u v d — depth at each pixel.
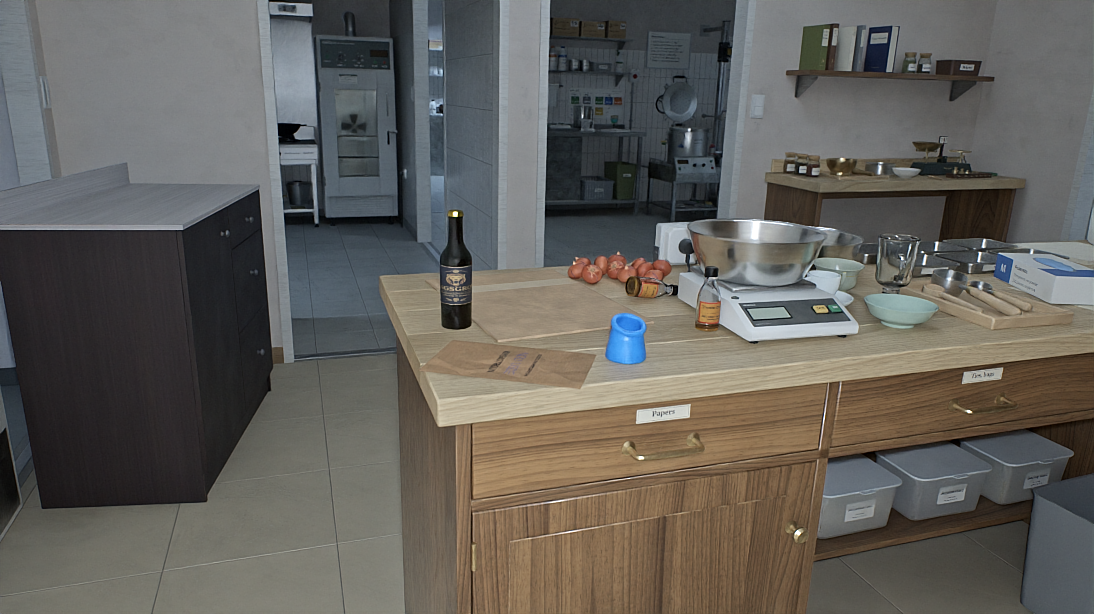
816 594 1.960
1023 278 1.622
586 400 1.051
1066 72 3.839
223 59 3.075
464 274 1.243
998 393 1.352
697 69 8.242
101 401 2.187
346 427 2.847
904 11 4.016
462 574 1.101
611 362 1.133
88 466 2.237
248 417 2.846
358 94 6.624
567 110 7.910
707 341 1.241
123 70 2.976
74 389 2.168
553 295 1.478
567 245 6.299
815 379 1.171
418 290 1.507
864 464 1.997
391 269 5.320
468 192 4.352
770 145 3.983
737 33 3.825
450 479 1.098
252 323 2.819
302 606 1.866
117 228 2.057
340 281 4.960
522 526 1.111
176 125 3.087
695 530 1.213
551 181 7.470
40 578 1.946
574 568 1.158
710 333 1.283
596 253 6.016
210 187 2.819
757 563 1.276
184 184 2.882
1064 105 3.860
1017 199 4.145
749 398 1.178
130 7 2.926
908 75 3.897
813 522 1.295
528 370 1.089
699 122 8.423
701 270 1.422
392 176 6.845
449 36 4.579
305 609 1.856
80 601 1.864
